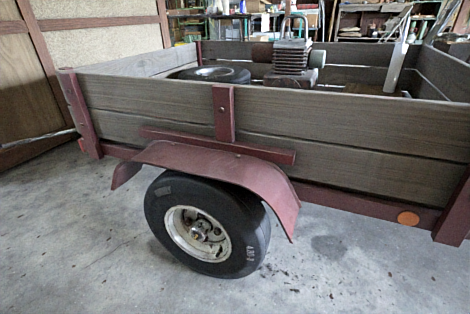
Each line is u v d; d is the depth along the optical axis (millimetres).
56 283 809
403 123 489
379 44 1243
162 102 698
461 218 513
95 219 1057
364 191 613
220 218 631
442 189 521
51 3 1468
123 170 713
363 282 787
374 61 1286
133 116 770
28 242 958
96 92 781
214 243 774
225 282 798
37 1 1401
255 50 1023
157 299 755
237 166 598
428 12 5394
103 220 1051
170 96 677
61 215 1084
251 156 632
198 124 694
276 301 742
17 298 769
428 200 543
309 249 900
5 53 1308
